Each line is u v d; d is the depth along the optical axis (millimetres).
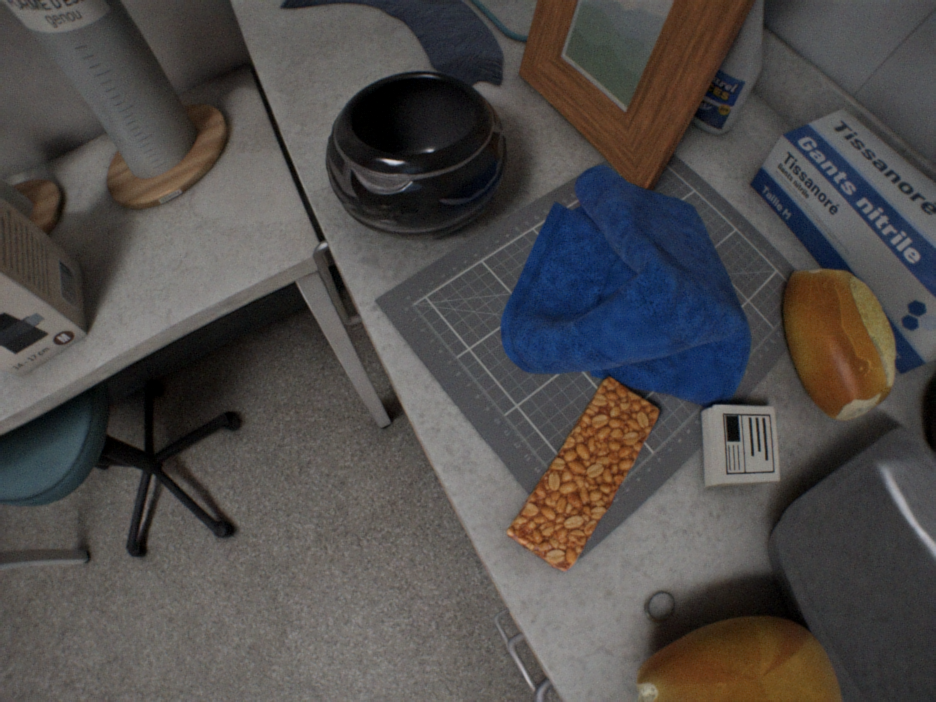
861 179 326
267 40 493
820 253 362
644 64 321
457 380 322
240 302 529
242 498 1146
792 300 310
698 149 418
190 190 574
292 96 443
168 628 992
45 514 1088
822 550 270
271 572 1075
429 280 351
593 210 332
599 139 394
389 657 1003
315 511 1141
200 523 1114
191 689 934
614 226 300
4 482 622
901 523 275
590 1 333
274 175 580
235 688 944
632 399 302
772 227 383
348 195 306
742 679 189
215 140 590
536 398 317
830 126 352
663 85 310
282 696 946
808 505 250
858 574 262
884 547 269
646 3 290
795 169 345
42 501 636
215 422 1149
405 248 366
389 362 329
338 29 496
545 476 284
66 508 1099
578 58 377
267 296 1262
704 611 263
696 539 282
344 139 290
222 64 666
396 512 1145
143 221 556
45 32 374
